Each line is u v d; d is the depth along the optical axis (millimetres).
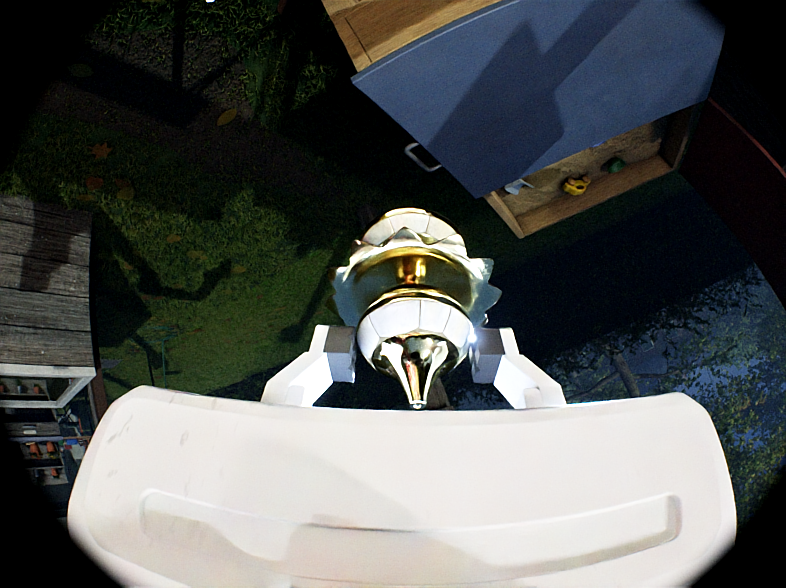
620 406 100
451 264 158
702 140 918
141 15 572
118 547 51
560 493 78
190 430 91
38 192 916
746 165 766
